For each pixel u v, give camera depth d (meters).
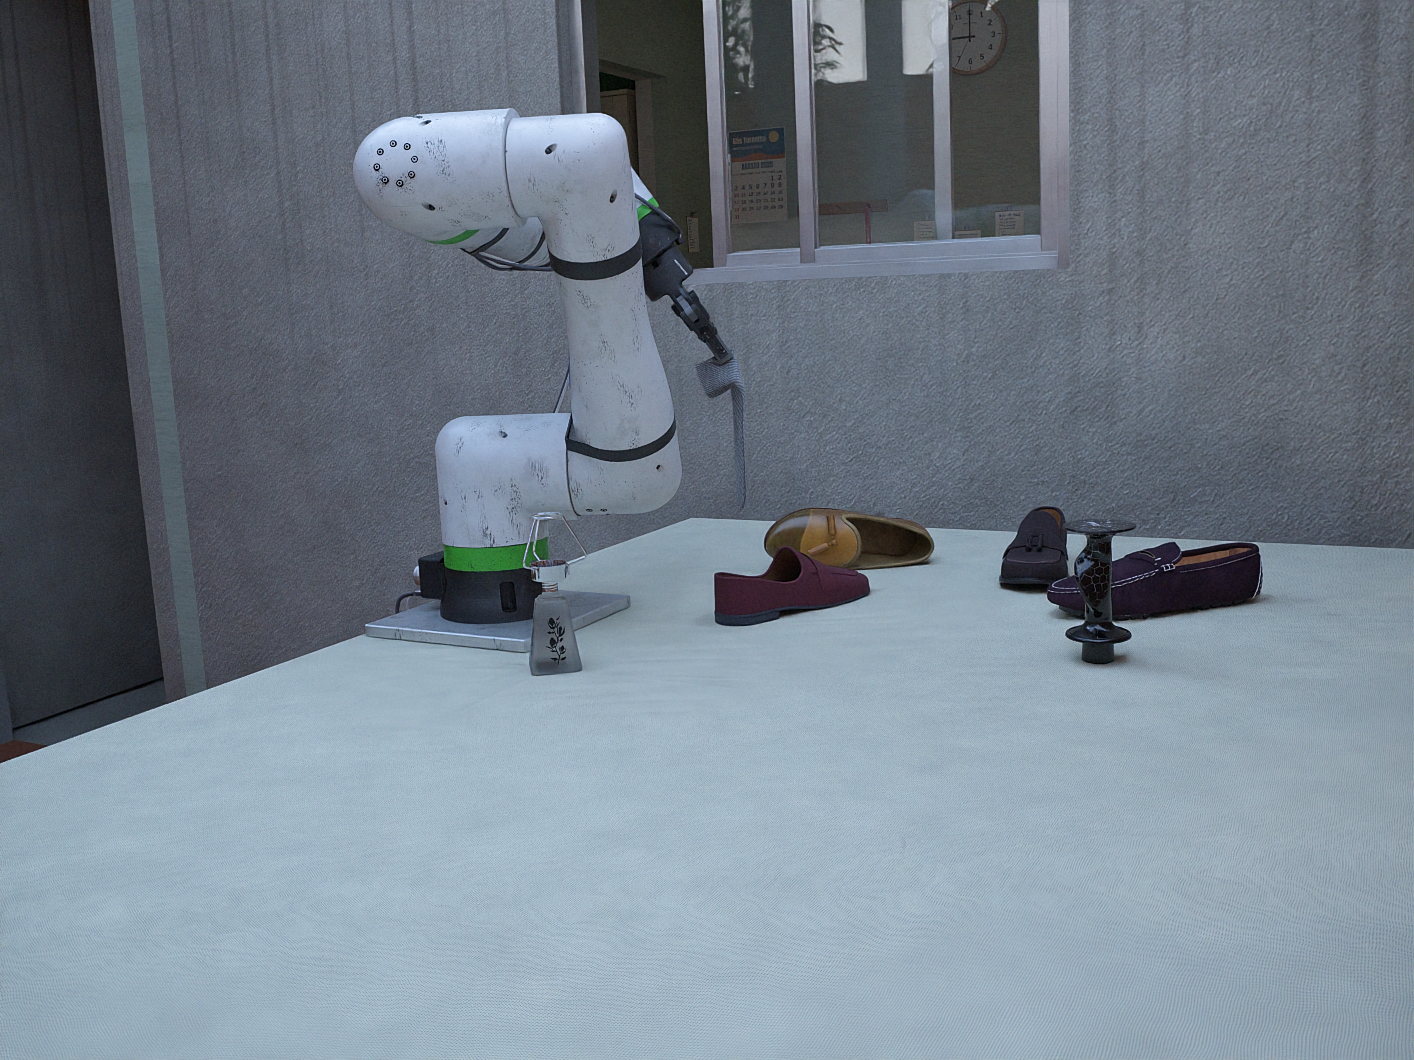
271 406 3.119
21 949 0.882
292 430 3.104
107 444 4.143
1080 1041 0.727
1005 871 0.944
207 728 1.347
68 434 4.012
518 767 1.199
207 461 3.237
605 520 2.786
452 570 1.691
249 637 3.282
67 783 1.200
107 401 4.137
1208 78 2.151
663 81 5.508
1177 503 2.293
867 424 2.506
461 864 0.996
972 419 2.419
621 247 1.446
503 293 2.793
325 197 2.945
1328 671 1.376
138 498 4.261
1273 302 2.171
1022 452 2.391
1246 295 2.186
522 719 1.336
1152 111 2.196
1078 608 1.617
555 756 1.224
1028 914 0.878
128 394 4.209
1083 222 2.275
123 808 1.134
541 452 1.638
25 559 3.893
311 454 3.093
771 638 1.607
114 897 0.959
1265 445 2.215
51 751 1.292
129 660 4.252
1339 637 1.501
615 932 0.879
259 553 3.218
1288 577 1.805
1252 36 2.112
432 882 0.966
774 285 2.535
